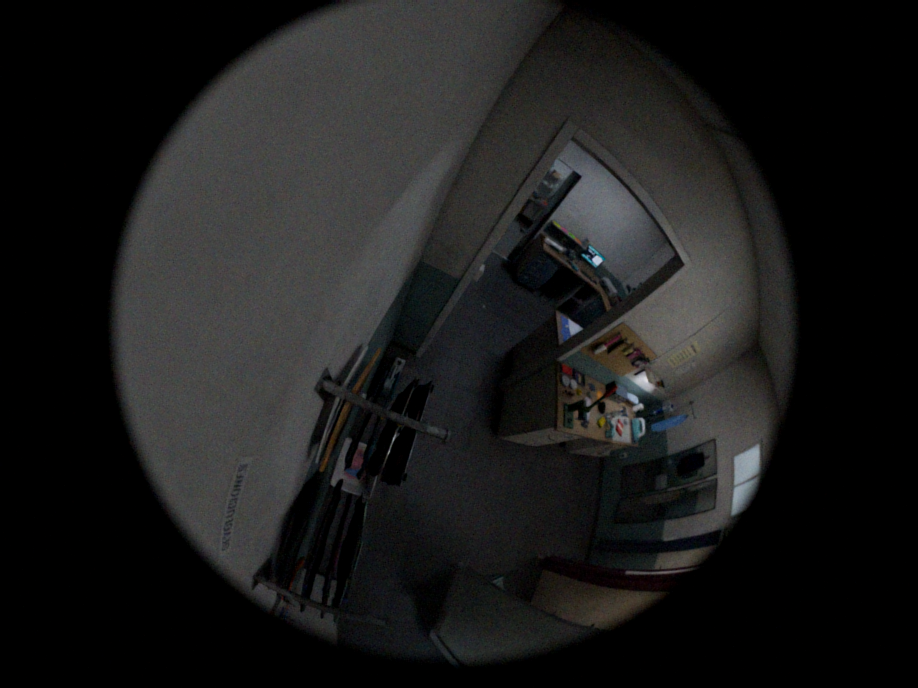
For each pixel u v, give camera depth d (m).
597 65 0.217
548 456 2.025
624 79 0.210
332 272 0.269
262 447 0.189
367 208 0.268
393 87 0.119
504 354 2.592
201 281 0.065
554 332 1.915
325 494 1.046
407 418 0.449
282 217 0.122
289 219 0.132
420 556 1.022
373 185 0.242
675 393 1.573
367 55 0.059
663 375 1.404
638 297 1.000
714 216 0.395
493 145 0.655
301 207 0.138
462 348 2.389
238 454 0.128
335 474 1.124
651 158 0.429
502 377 2.392
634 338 1.184
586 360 1.533
